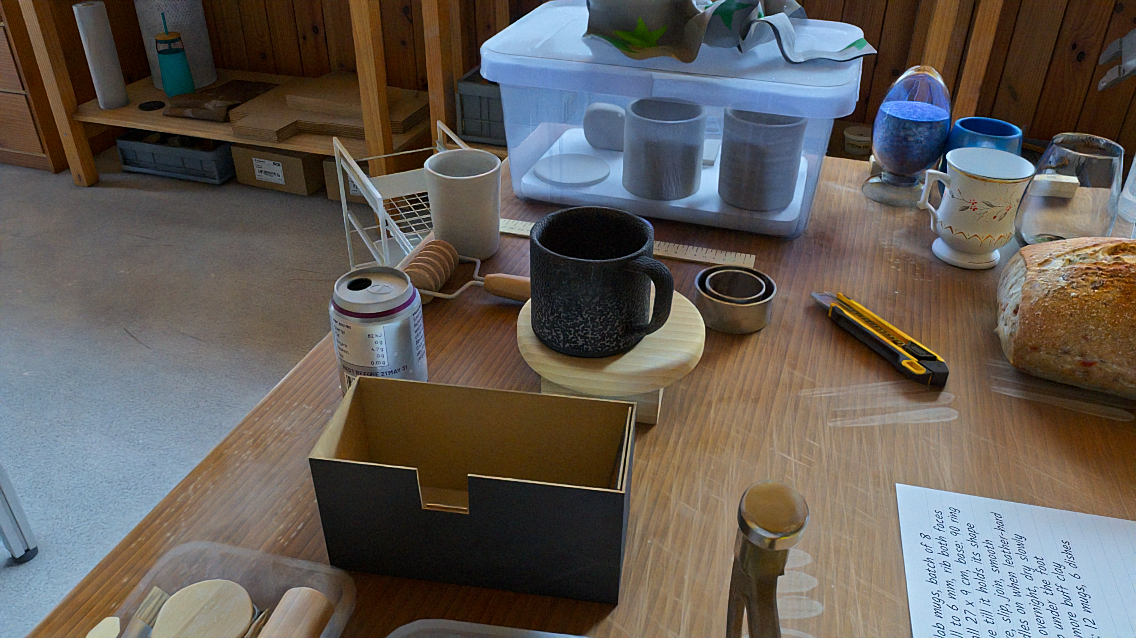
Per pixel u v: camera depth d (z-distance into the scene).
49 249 2.469
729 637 0.480
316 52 3.025
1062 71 2.336
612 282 0.602
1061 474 0.625
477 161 0.890
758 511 0.416
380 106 2.343
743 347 0.759
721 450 0.644
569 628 0.509
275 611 0.479
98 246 2.487
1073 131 2.404
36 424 1.813
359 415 0.569
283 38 3.037
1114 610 0.522
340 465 0.495
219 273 2.361
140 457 1.731
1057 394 0.706
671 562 0.553
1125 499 0.603
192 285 2.306
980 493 0.608
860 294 0.838
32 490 1.648
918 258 0.901
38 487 1.655
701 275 0.808
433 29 2.217
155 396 1.899
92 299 2.240
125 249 2.473
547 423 0.560
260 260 2.425
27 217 2.643
